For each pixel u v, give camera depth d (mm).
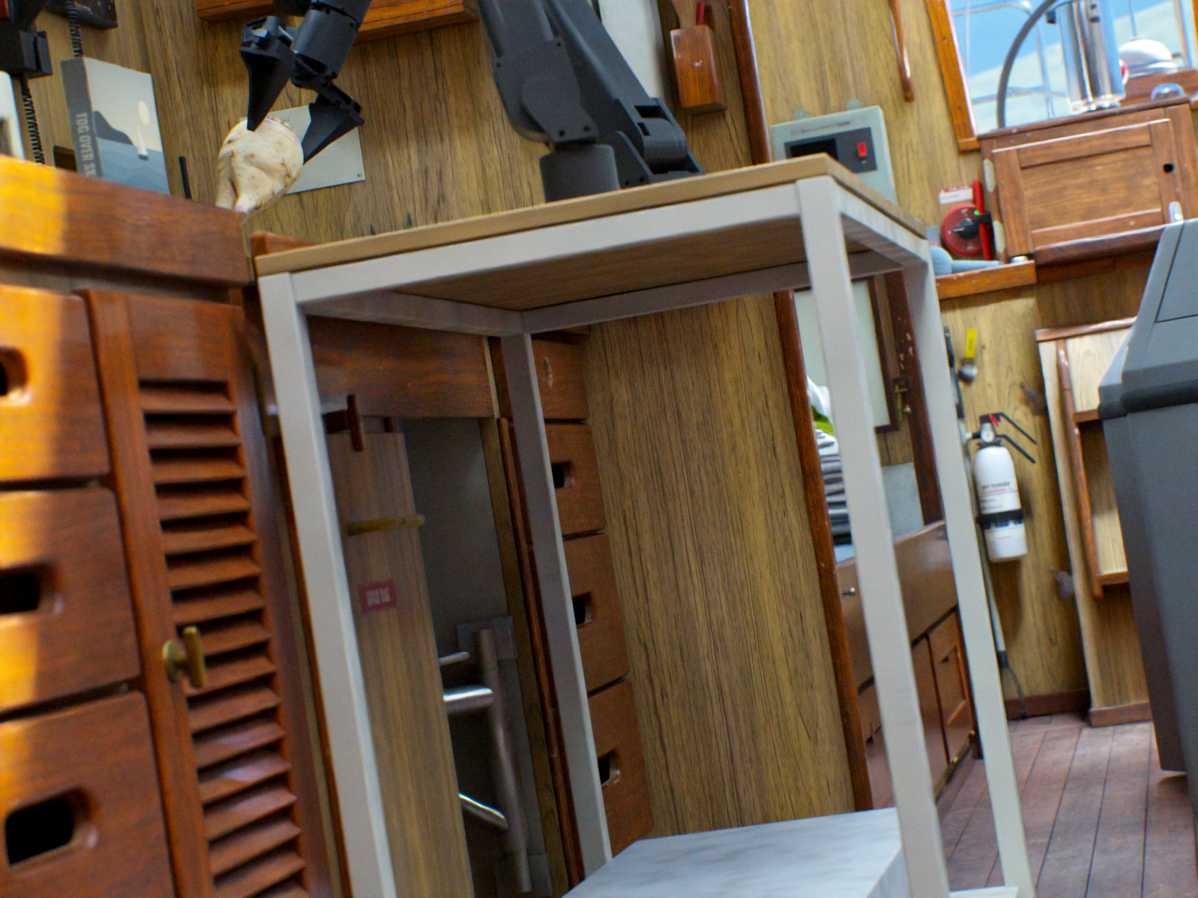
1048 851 3953
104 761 1748
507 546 2975
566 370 3293
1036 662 5935
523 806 2946
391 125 3465
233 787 1964
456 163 3448
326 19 2896
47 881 1638
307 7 2939
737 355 3377
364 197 3472
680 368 3391
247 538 2077
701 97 3300
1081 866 3770
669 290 2797
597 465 3382
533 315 2828
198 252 2070
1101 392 4571
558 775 2968
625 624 3408
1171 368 3667
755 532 3374
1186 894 3424
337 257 2099
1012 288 5924
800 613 3363
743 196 2033
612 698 3252
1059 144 6019
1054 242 6022
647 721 3403
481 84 3441
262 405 2157
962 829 4322
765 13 6408
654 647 3400
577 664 2824
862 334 5258
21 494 1698
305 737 2137
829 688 3356
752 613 3375
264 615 2095
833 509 4895
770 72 6407
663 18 3393
